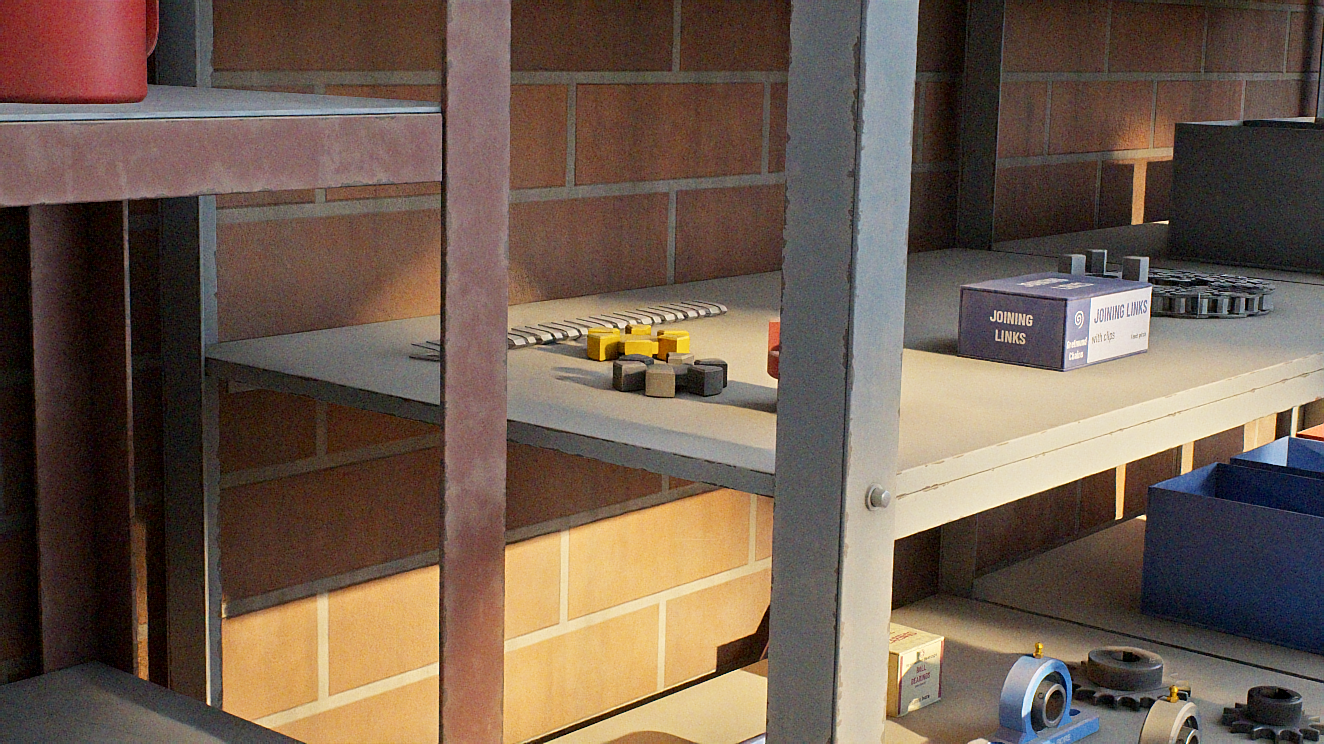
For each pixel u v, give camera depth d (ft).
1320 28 8.168
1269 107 7.867
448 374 2.831
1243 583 5.757
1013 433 3.165
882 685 2.878
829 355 2.729
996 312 3.846
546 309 4.435
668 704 5.078
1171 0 7.067
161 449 3.883
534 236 4.637
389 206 4.269
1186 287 4.624
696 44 5.012
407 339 3.961
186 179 2.433
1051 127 6.504
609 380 3.553
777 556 2.831
